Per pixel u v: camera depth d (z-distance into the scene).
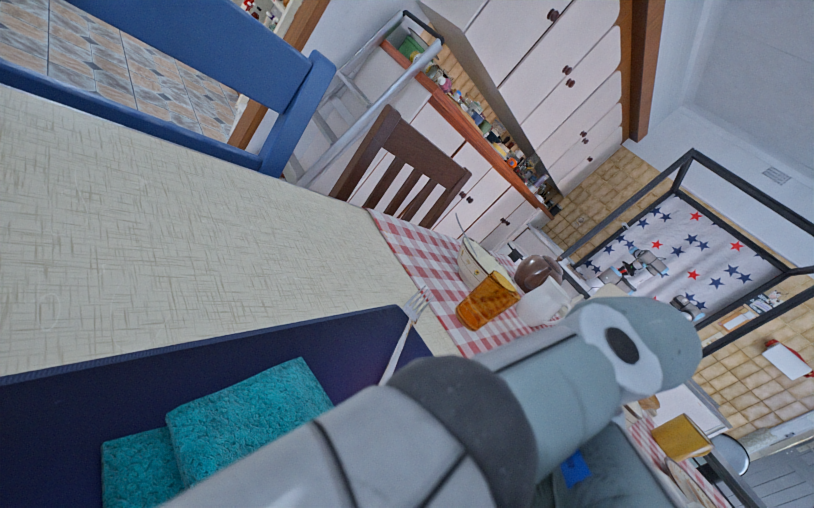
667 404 2.739
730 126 3.052
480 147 2.090
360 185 1.747
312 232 0.385
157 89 1.816
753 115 2.732
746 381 2.851
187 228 0.258
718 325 2.993
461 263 0.630
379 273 0.427
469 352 0.439
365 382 0.268
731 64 2.490
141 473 0.137
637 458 0.061
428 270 0.553
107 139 0.267
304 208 0.413
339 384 0.248
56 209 0.197
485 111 2.674
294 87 0.432
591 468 0.058
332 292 0.328
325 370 0.248
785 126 2.566
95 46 1.698
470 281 0.620
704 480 0.820
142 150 0.286
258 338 0.227
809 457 3.243
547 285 0.719
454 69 2.185
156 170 0.280
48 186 0.204
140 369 0.166
